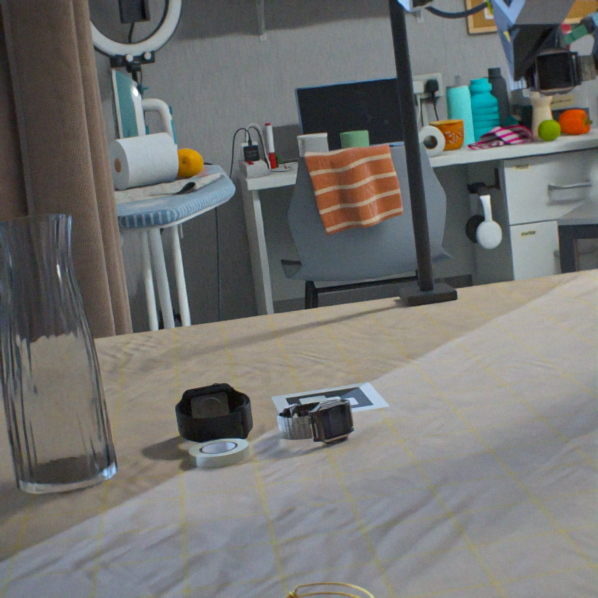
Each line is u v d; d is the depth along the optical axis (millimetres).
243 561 753
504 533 745
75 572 764
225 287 3954
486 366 1143
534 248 3467
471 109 3668
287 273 3463
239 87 3847
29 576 765
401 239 3285
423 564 715
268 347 1333
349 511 816
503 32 814
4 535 845
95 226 1669
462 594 667
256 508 843
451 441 936
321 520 806
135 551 789
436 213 3286
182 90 3829
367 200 3185
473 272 3921
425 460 900
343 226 3218
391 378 1143
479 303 1427
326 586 701
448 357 1194
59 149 1630
